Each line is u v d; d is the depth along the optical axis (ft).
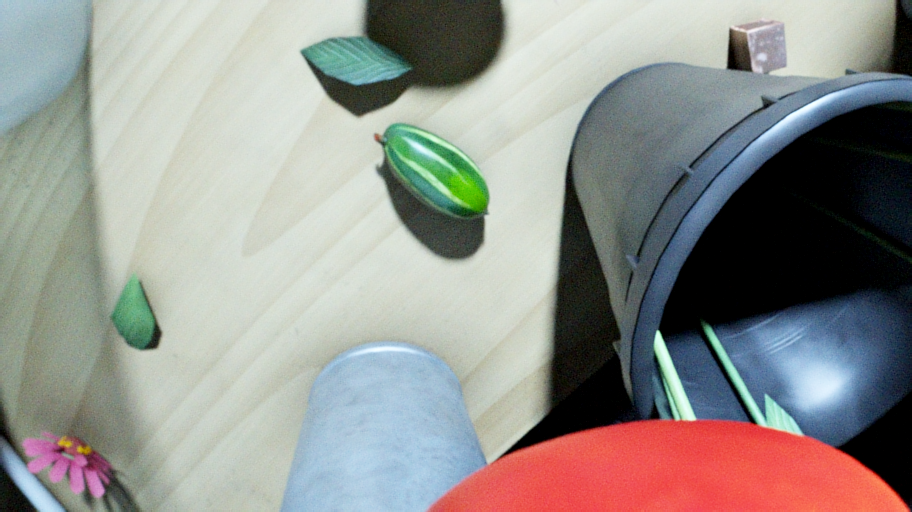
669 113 0.787
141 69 0.690
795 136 0.554
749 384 1.018
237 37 0.757
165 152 0.769
